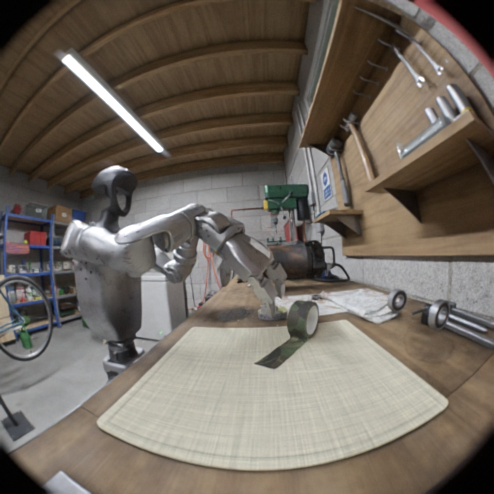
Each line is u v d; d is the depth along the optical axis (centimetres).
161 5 34.0
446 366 9.6
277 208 145.1
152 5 31.8
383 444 5.5
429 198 28.1
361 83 38.2
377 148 45.3
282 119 159.3
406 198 32.8
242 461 7.1
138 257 25.1
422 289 33.4
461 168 15.7
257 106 151.0
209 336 31.3
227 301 60.0
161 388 15.7
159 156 218.0
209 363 22.0
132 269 25.3
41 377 70.0
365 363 17.1
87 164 183.4
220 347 26.9
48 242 198.7
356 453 5.7
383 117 37.0
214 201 260.7
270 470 6.3
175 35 62.4
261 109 155.6
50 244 187.0
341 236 85.6
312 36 57.0
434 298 28.4
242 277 31.9
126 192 47.2
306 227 164.2
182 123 168.2
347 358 19.4
